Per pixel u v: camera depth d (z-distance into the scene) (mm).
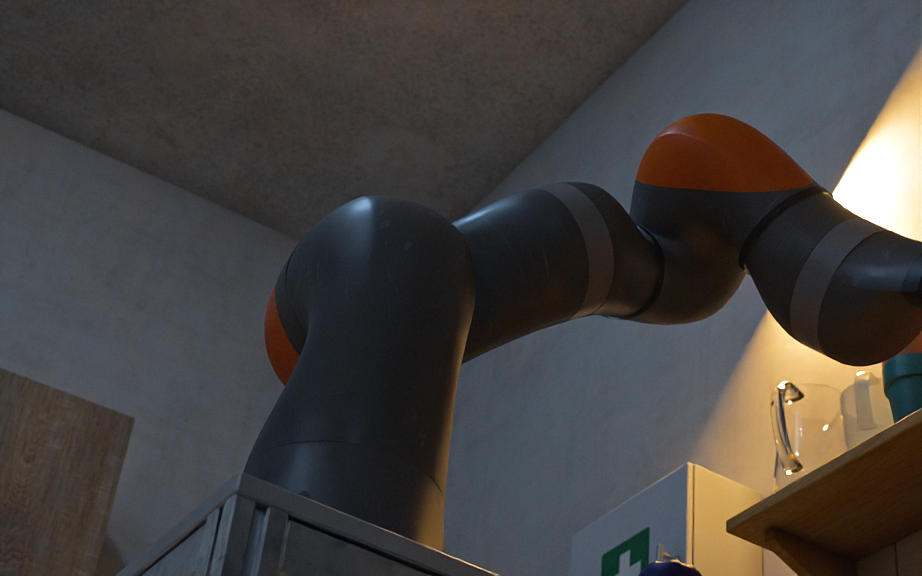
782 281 1605
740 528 2183
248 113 3761
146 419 3644
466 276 1445
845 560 2212
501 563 3122
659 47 3395
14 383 3153
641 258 1643
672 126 1718
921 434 1963
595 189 1632
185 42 3599
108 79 3719
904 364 2033
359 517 1278
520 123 3695
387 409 1349
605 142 3444
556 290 1574
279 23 3524
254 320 3927
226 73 3663
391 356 1368
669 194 1697
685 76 3241
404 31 3505
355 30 3517
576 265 1575
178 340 3787
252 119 3776
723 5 3218
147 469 3587
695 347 2810
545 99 3626
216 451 3699
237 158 3890
